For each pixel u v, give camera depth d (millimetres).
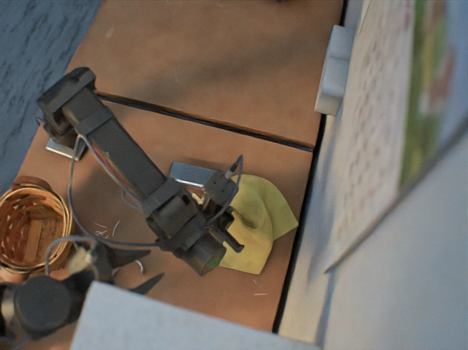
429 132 264
